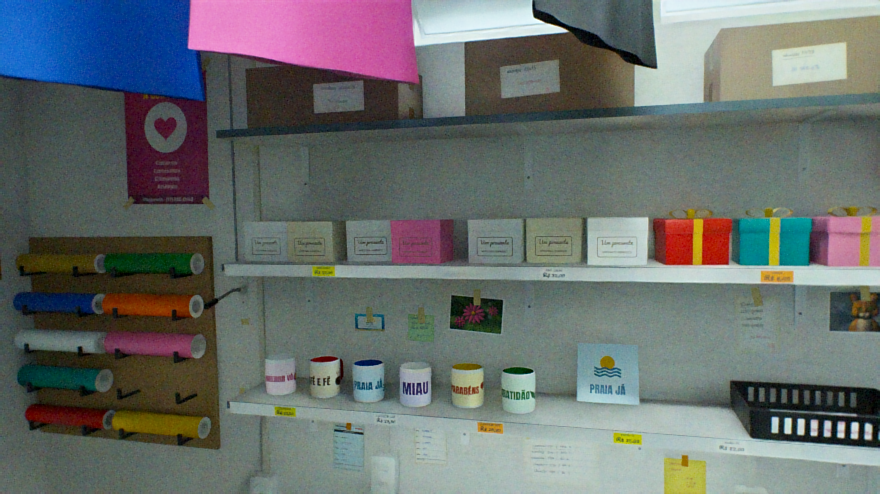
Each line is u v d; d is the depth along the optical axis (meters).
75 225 2.010
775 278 1.246
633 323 1.569
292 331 1.828
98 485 2.060
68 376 1.940
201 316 1.884
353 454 1.801
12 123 1.996
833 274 1.218
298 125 1.519
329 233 1.566
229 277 1.871
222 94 1.834
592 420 1.418
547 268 1.365
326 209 1.771
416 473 1.755
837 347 1.451
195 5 0.971
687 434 1.322
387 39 1.211
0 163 1.957
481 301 1.669
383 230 1.573
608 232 1.381
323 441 1.826
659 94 1.515
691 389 1.543
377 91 1.464
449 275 1.426
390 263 1.510
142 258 1.856
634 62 1.131
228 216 1.858
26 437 2.047
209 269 1.865
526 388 1.463
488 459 1.696
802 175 1.440
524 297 1.638
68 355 2.030
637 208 1.547
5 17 1.127
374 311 1.754
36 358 2.066
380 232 1.576
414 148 1.690
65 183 2.009
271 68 1.525
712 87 1.352
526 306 1.632
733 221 1.380
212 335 1.879
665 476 1.573
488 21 1.724
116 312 1.866
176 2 1.354
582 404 1.534
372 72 1.190
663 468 1.575
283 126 1.513
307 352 1.819
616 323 1.580
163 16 1.331
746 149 1.473
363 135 1.559
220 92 1.835
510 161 1.623
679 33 1.494
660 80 1.512
